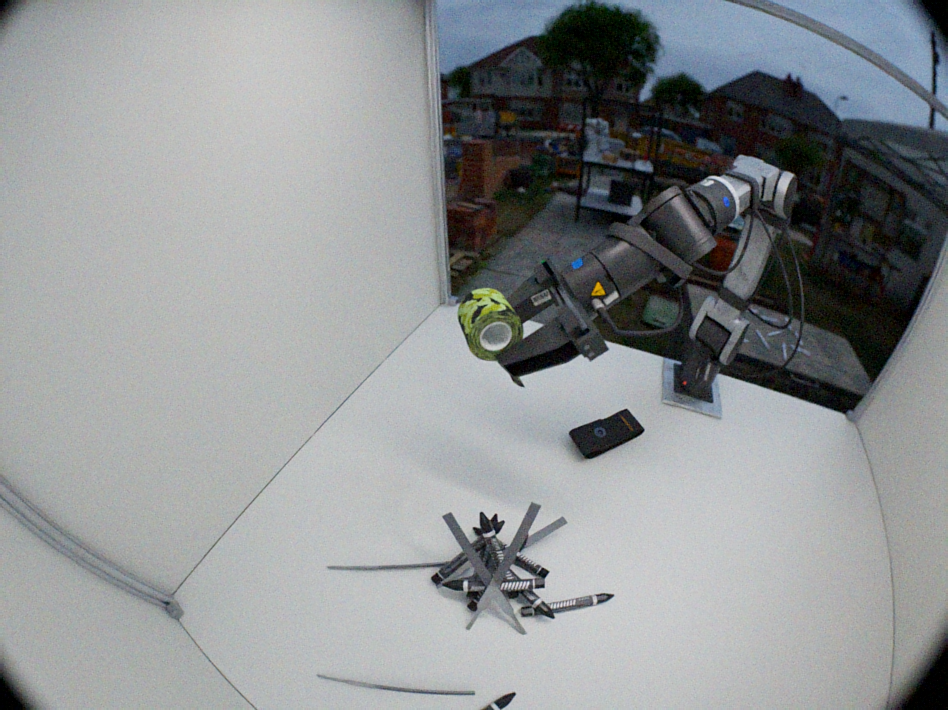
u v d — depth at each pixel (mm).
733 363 1142
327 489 458
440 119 585
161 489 282
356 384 623
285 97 311
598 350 271
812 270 3223
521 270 2856
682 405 547
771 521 342
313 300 474
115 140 159
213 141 257
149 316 251
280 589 328
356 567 356
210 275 311
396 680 251
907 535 159
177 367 294
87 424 192
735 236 3049
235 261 337
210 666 210
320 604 320
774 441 457
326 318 509
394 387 628
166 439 288
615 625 288
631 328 2157
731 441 477
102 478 206
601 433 491
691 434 502
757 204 285
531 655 274
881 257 2086
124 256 210
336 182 443
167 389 285
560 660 264
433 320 797
